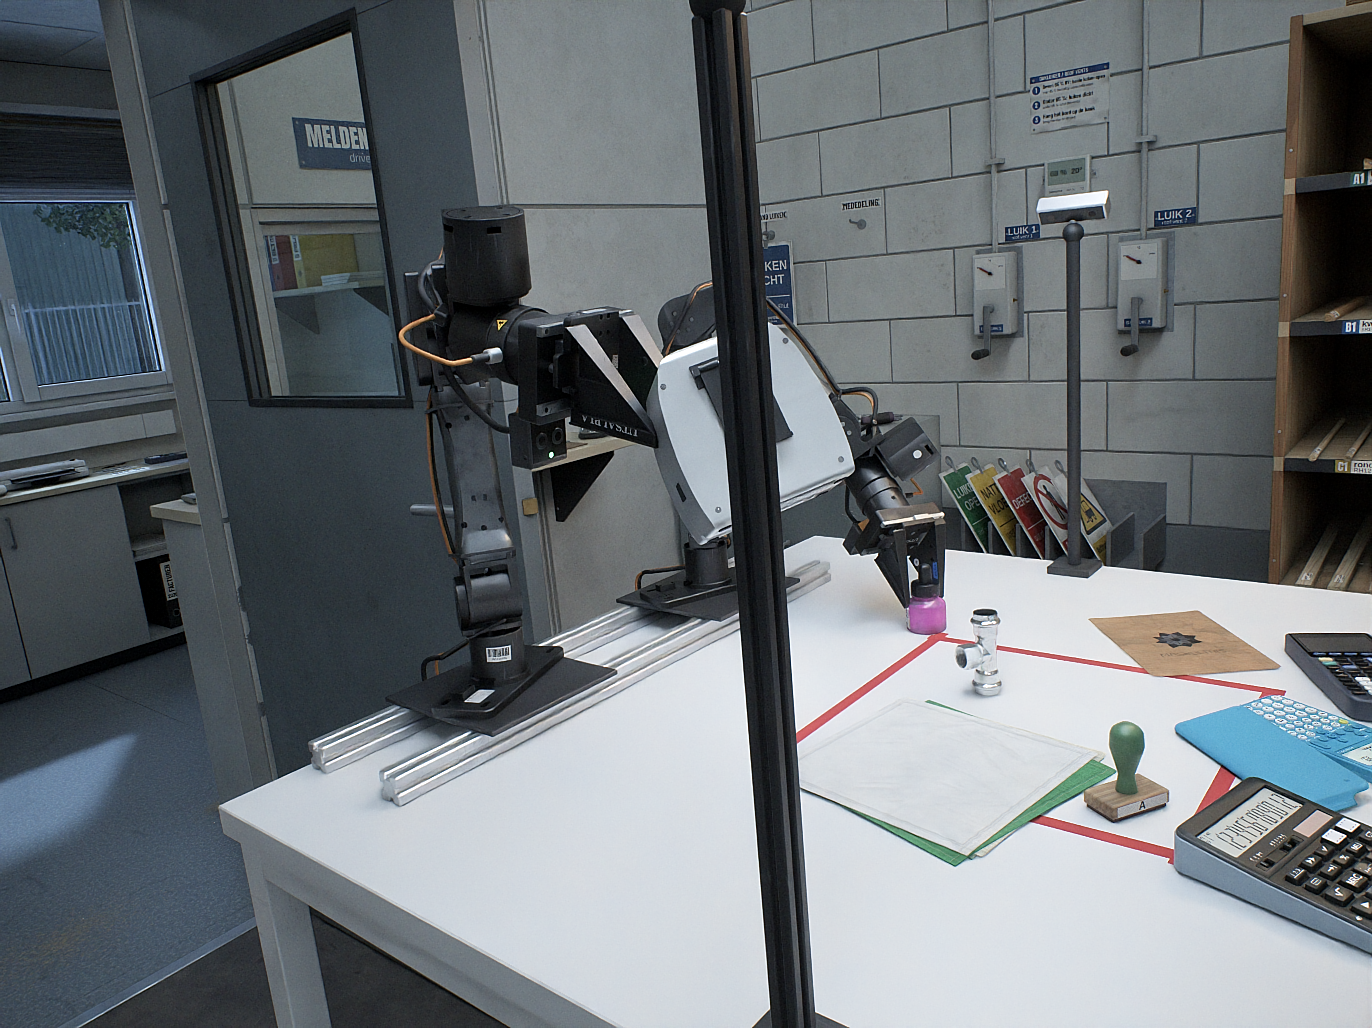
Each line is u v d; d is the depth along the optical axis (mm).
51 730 3652
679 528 3496
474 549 1077
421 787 979
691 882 800
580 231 3027
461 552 1077
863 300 3231
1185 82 2544
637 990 683
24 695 4029
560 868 836
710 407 658
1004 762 935
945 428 3155
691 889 791
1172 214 2627
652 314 3308
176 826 2866
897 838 836
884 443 1329
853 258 3225
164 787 3116
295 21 1660
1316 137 2008
